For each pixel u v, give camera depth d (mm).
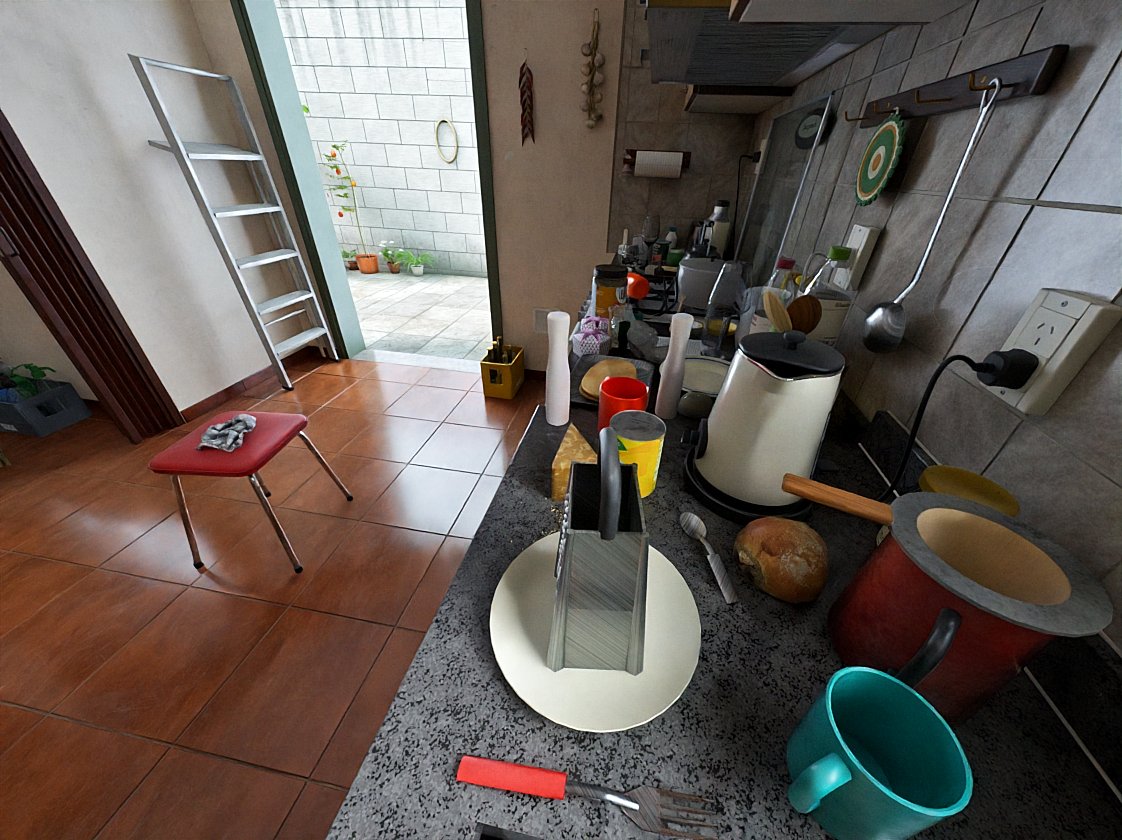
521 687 340
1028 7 493
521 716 337
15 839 857
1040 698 364
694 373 929
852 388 778
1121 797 305
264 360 2590
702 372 935
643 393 666
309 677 1142
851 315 815
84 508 1638
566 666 365
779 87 1340
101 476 1799
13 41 1448
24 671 1128
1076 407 387
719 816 289
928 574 294
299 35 4080
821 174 1045
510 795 294
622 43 1775
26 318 1961
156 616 1276
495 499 551
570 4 1739
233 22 1974
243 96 2139
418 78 4104
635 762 313
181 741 1008
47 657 1161
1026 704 359
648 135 1937
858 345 776
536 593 428
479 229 4793
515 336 2615
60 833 867
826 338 752
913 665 287
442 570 1455
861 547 504
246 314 2434
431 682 356
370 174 4668
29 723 1028
